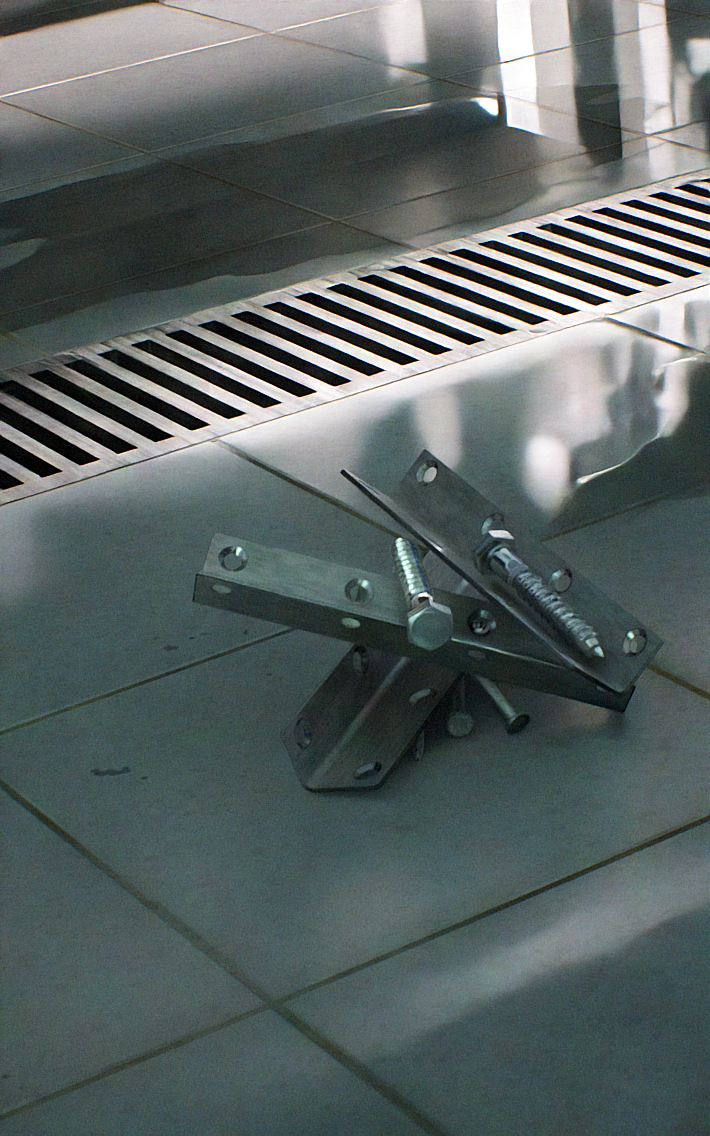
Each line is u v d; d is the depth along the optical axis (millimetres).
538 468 1116
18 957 809
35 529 1109
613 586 1006
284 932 808
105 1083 745
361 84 1724
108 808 888
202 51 1850
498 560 924
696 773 872
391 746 891
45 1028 772
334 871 838
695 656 948
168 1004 778
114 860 857
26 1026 774
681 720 906
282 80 1753
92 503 1128
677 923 792
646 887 812
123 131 1674
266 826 868
